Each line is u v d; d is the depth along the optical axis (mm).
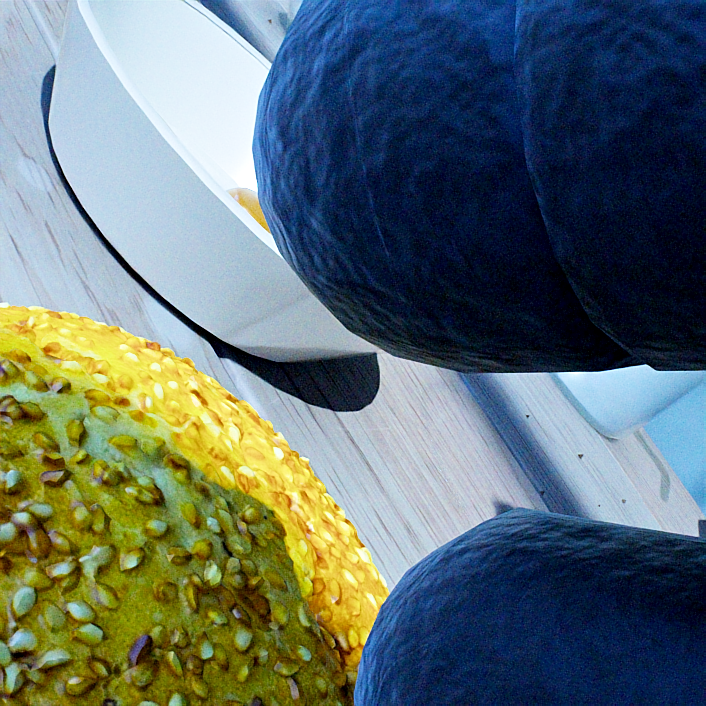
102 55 155
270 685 72
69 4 168
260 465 91
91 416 76
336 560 90
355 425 217
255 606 76
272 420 186
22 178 169
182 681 66
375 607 91
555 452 343
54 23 232
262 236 156
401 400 252
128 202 165
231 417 92
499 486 269
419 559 197
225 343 192
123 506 71
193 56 233
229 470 83
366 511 192
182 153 152
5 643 61
